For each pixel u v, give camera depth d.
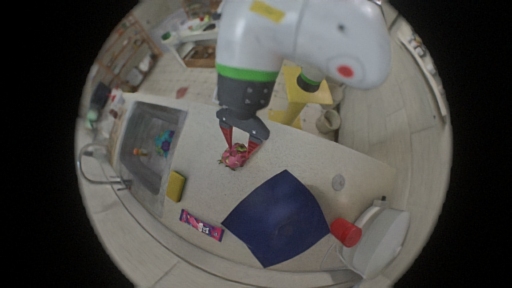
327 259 0.320
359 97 0.923
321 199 0.378
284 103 1.442
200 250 0.316
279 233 0.352
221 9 0.069
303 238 0.346
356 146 0.886
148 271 0.094
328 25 0.055
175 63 1.649
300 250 0.335
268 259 0.327
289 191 0.381
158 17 0.919
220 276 0.226
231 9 0.067
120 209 0.216
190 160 0.400
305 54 0.095
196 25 0.876
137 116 0.502
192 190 0.379
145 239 0.202
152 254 0.166
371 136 0.704
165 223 0.342
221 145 0.413
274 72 0.138
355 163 0.403
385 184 0.382
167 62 1.679
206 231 0.320
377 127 0.642
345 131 1.131
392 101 0.478
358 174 0.395
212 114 0.436
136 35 0.690
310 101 0.596
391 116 0.495
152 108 0.445
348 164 0.403
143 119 0.563
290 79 0.623
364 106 0.835
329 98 0.605
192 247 0.311
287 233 0.352
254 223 0.358
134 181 0.368
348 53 0.066
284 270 0.315
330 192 0.383
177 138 0.412
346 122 1.140
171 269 0.162
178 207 0.363
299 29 0.069
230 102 0.159
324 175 0.395
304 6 0.051
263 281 0.245
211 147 0.411
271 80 0.147
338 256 0.320
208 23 0.851
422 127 0.229
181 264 0.207
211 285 0.176
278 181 0.388
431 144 0.163
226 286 0.193
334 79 1.274
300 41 0.081
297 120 1.387
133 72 1.145
